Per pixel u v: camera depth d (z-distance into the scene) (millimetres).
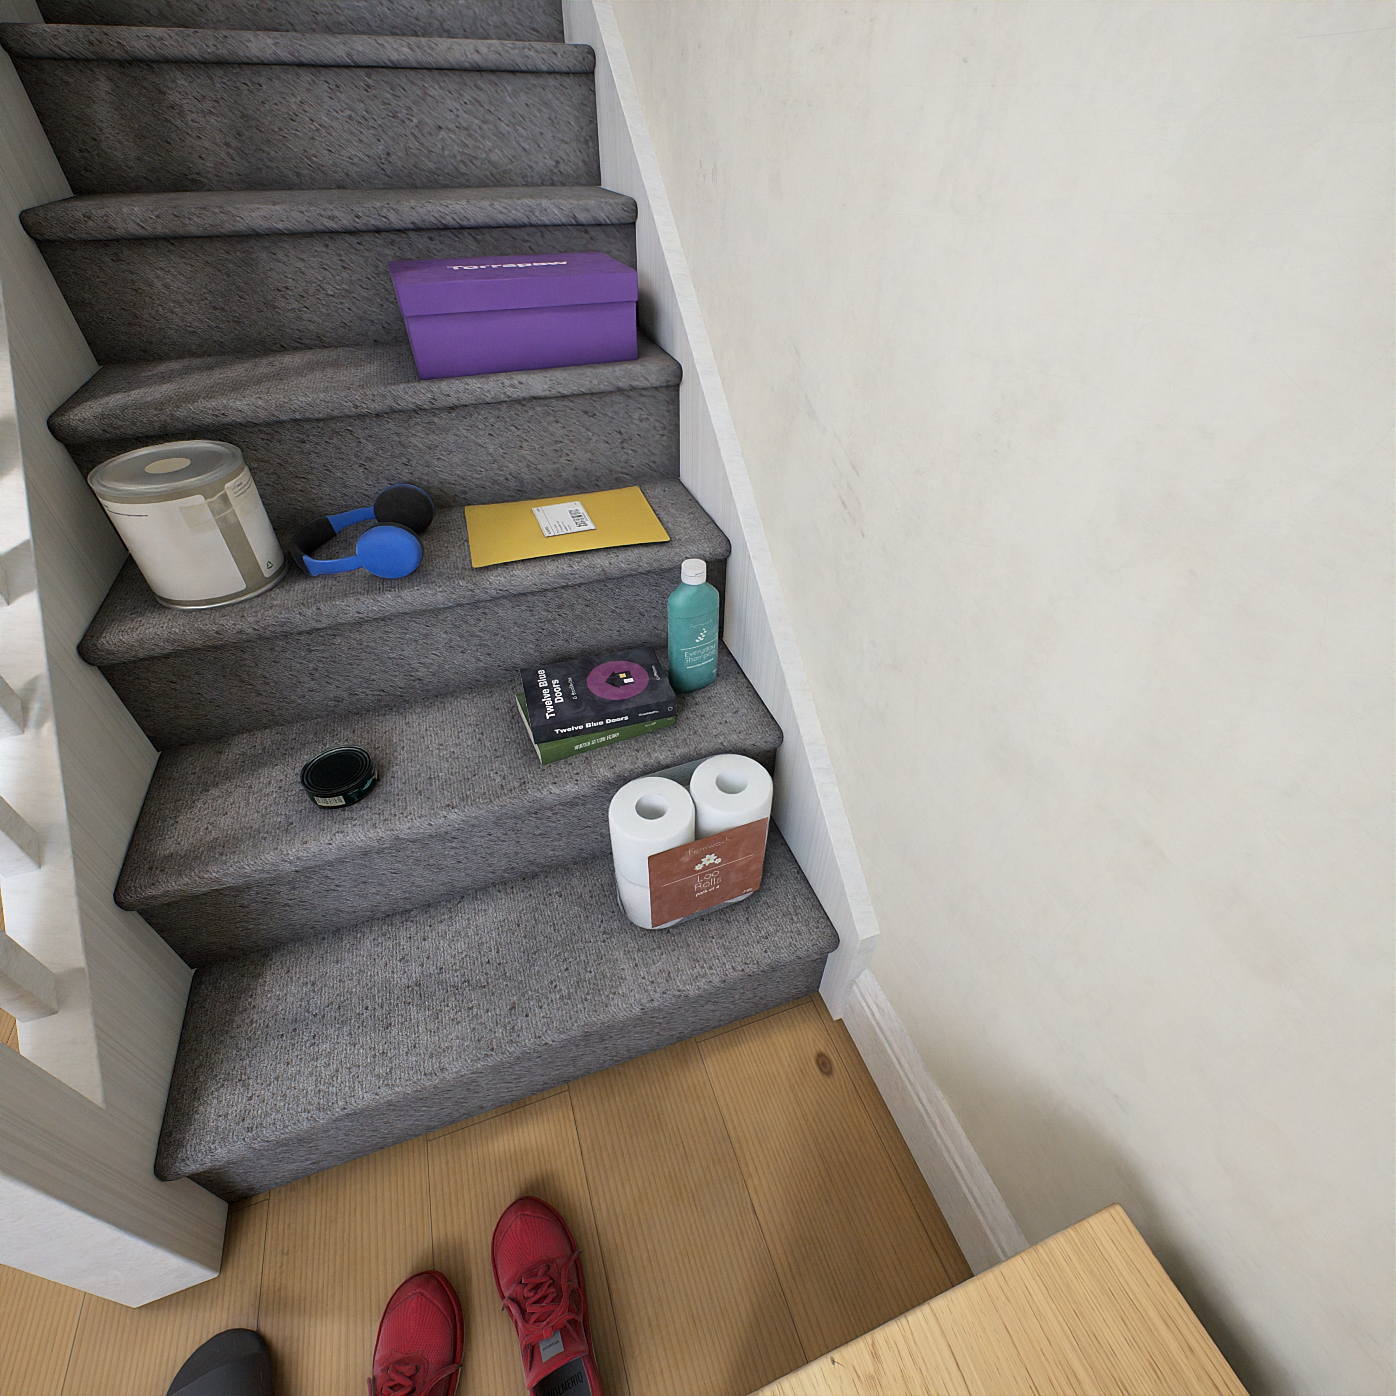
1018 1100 681
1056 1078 618
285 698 943
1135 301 399
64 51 937
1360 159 293
